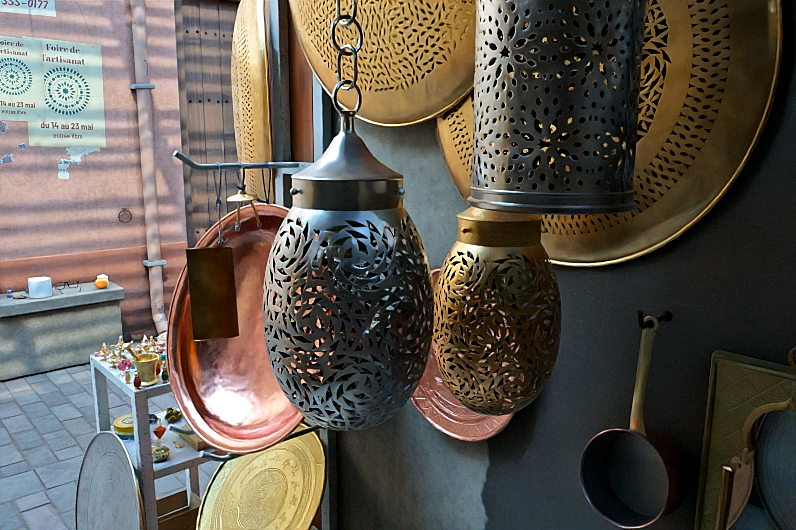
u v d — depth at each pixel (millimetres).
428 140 909
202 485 2399
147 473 1636
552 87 412
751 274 607
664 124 623
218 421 1124
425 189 927
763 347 606
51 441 2732
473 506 934
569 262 751
